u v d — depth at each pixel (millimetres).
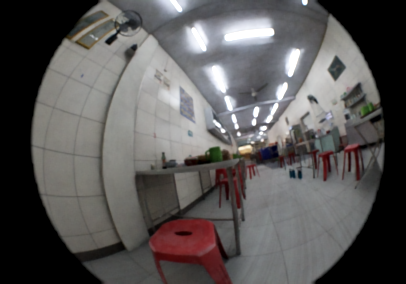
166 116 1465
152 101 1209
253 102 4618
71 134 246
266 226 628
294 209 674
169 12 677
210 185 2310
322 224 228
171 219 993
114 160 576
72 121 251
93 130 451
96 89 445
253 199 1383
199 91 3415
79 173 273
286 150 5996
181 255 172
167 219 937
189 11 752
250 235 580
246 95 3992
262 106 4788
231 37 1442
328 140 1817
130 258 224
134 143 864
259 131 10831
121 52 617
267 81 3059
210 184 2364
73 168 231
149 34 1036
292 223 489
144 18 608
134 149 850
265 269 170
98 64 381
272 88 3474
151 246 190
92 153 423
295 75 2466
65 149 184
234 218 467
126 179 637
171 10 642
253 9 624
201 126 2818
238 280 146
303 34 720
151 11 514
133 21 353
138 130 940
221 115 5375
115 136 623
